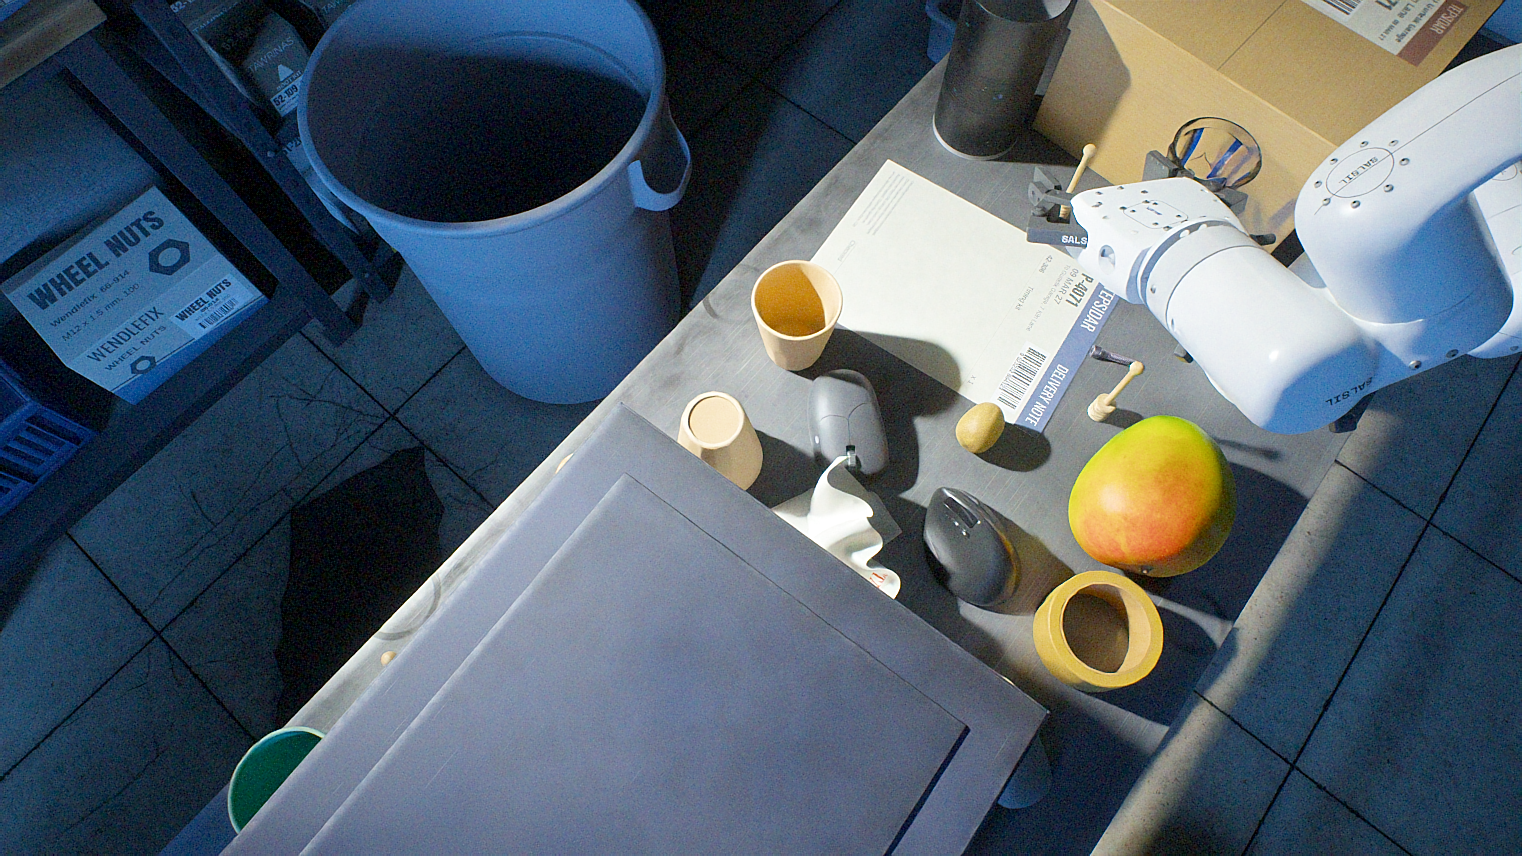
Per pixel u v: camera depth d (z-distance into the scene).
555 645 0.547
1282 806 1.551
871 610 0.557
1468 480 1.784
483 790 0.515
